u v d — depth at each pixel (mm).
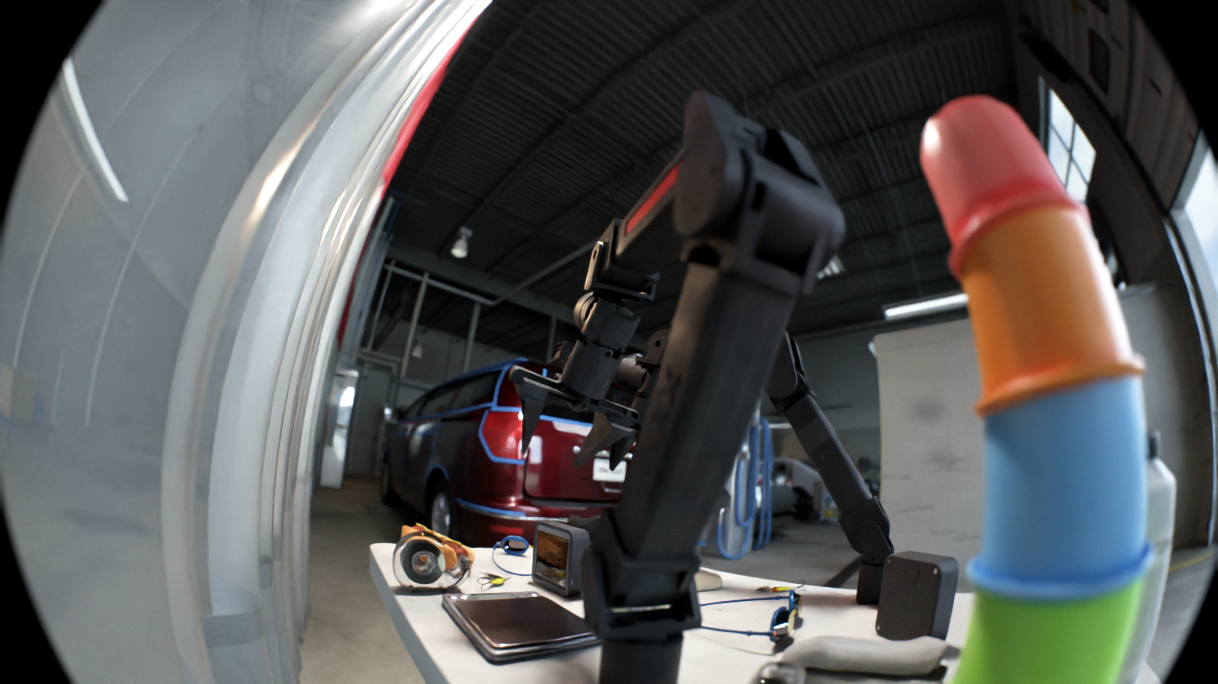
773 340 203
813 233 182
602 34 3781
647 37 3786
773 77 4089
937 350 2581
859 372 11168
